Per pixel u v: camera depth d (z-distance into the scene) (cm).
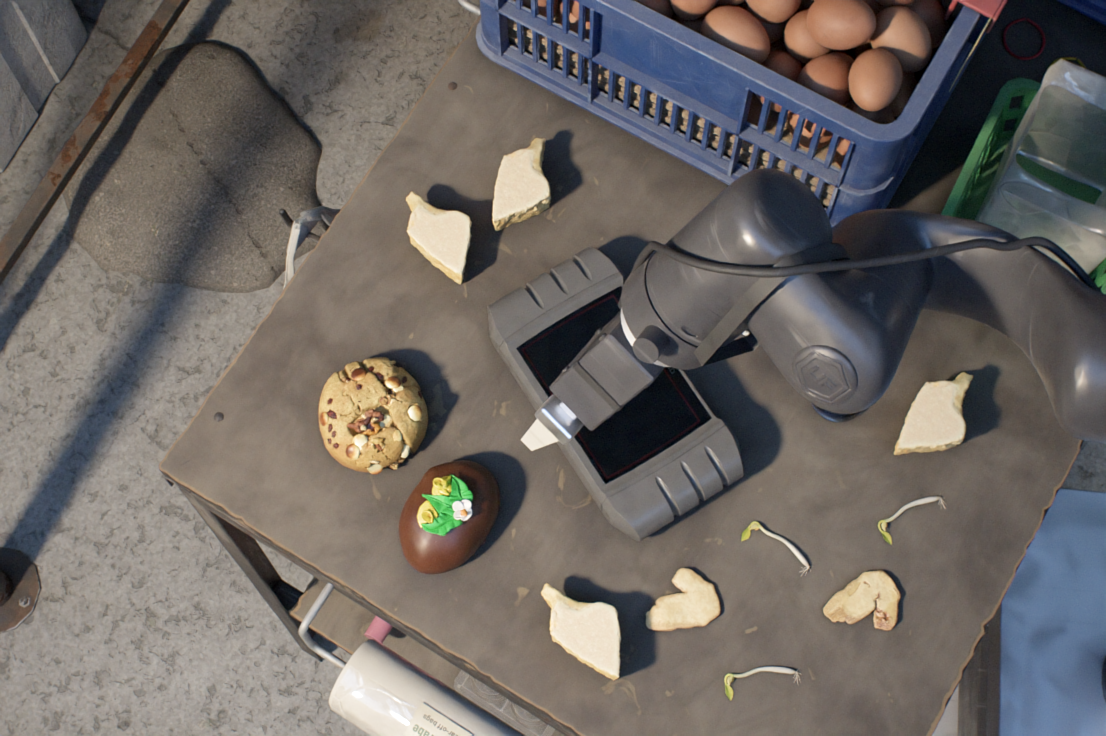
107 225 227.1
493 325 136.5
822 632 130.7
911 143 134.7
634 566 132.8
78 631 210.9
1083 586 150.9
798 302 97.2
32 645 210.3
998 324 104.3
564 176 145.0
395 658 138.6
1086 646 149.0
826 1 125.4
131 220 227.0
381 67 238.6
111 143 231.7
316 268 142.4
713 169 143.3
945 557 132.6
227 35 241.0
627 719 128.6
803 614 131.2
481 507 131.0
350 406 133.9
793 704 128.8
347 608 180.6
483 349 139.5
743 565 132.7
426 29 240.7
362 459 133.2
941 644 130.2
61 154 217.8
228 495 135.5
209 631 210.5
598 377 109.4
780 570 132.5
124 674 208.8
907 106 125.4
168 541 214.7
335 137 234.8
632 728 128.4
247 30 241.2
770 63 130.1
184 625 210.9
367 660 137.4
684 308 102.0
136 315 225.9
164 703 207.5
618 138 146.2
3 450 219.5
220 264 225.4
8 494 217.4
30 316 226.1
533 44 143.6
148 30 224.1
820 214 99.6
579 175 145.0
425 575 132.9
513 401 137.9
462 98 147.9
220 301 226.4
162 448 219.2
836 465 135.4
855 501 134.3
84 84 238.6
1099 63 147.9
